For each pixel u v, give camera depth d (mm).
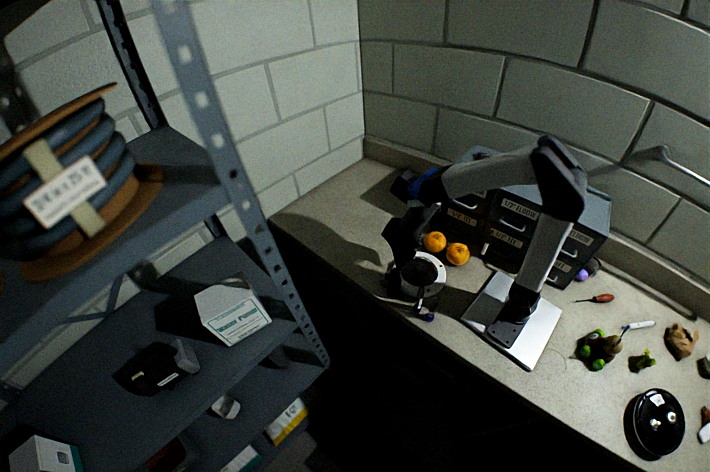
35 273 219
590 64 478
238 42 597
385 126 1078
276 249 442
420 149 1029
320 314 1502
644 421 357
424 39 738
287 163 932
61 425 387
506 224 652
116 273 251
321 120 954
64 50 316
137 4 378
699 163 387
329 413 1232
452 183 489
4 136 287
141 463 384
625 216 610
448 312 654
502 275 703
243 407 796
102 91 214
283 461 1068
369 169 1167
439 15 658
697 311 507
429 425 1156
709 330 466
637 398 420
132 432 411
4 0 160
